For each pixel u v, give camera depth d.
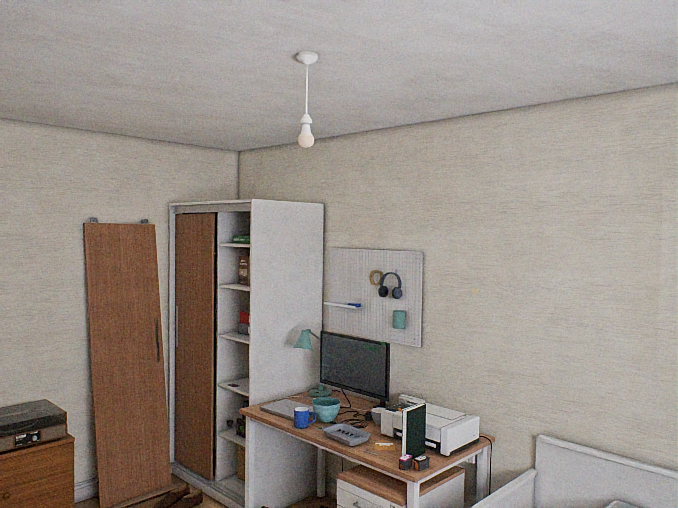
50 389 3.553
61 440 3.190
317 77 2.338
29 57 2.123
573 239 2.651
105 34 1.861
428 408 2.951
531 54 2.002
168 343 4.132
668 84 2.362
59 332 3.579
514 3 1.565
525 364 2.829
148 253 3.927
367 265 3.537
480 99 2.674
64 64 2.206
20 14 1.698
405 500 2.515
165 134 3.771
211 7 1.624
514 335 2.868
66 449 3.211
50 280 3.529
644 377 2.445
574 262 2.649
